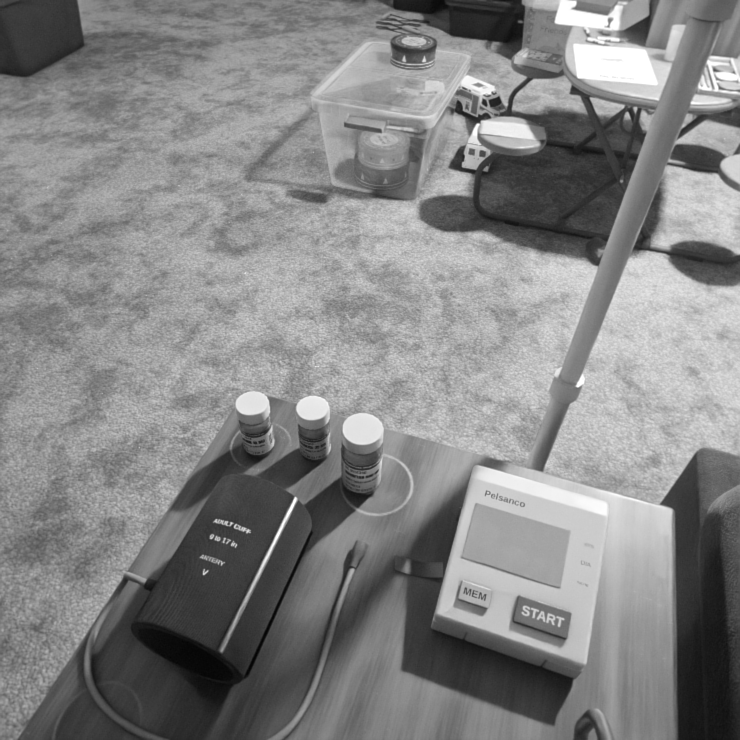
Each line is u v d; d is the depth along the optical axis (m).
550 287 1.861
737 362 1.648
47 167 2.323
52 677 1.069
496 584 0.512
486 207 2.174
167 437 1.439
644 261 1.963
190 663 0.499
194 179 2.279
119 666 0.504
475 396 1.545
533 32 2.973
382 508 0.612
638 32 1.982
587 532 0.526
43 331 1.687
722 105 1.611
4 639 1.113
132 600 0.543
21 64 2.875
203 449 1.416
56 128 2.553
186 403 1.512
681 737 0.648
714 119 2.723
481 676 0.503
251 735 0.471
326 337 1.689
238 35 3.384
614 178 1.928
